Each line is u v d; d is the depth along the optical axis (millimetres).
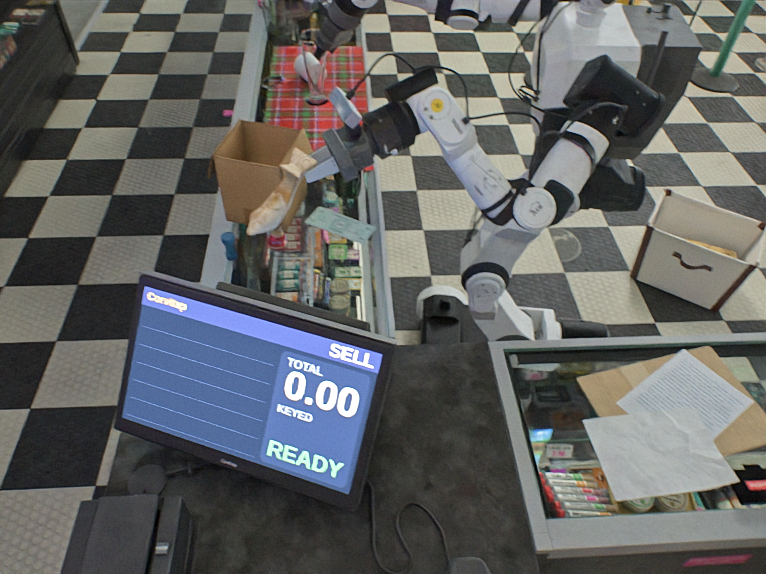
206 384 816
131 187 2972
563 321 2000
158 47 3983
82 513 822
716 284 2434
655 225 2738
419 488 969
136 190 2957
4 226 2751
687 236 2685
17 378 2197
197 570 874
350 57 1963
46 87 3354
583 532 929
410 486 971
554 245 2778
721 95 3778
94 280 2540
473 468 996
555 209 1103
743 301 2573
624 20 1269
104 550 778
